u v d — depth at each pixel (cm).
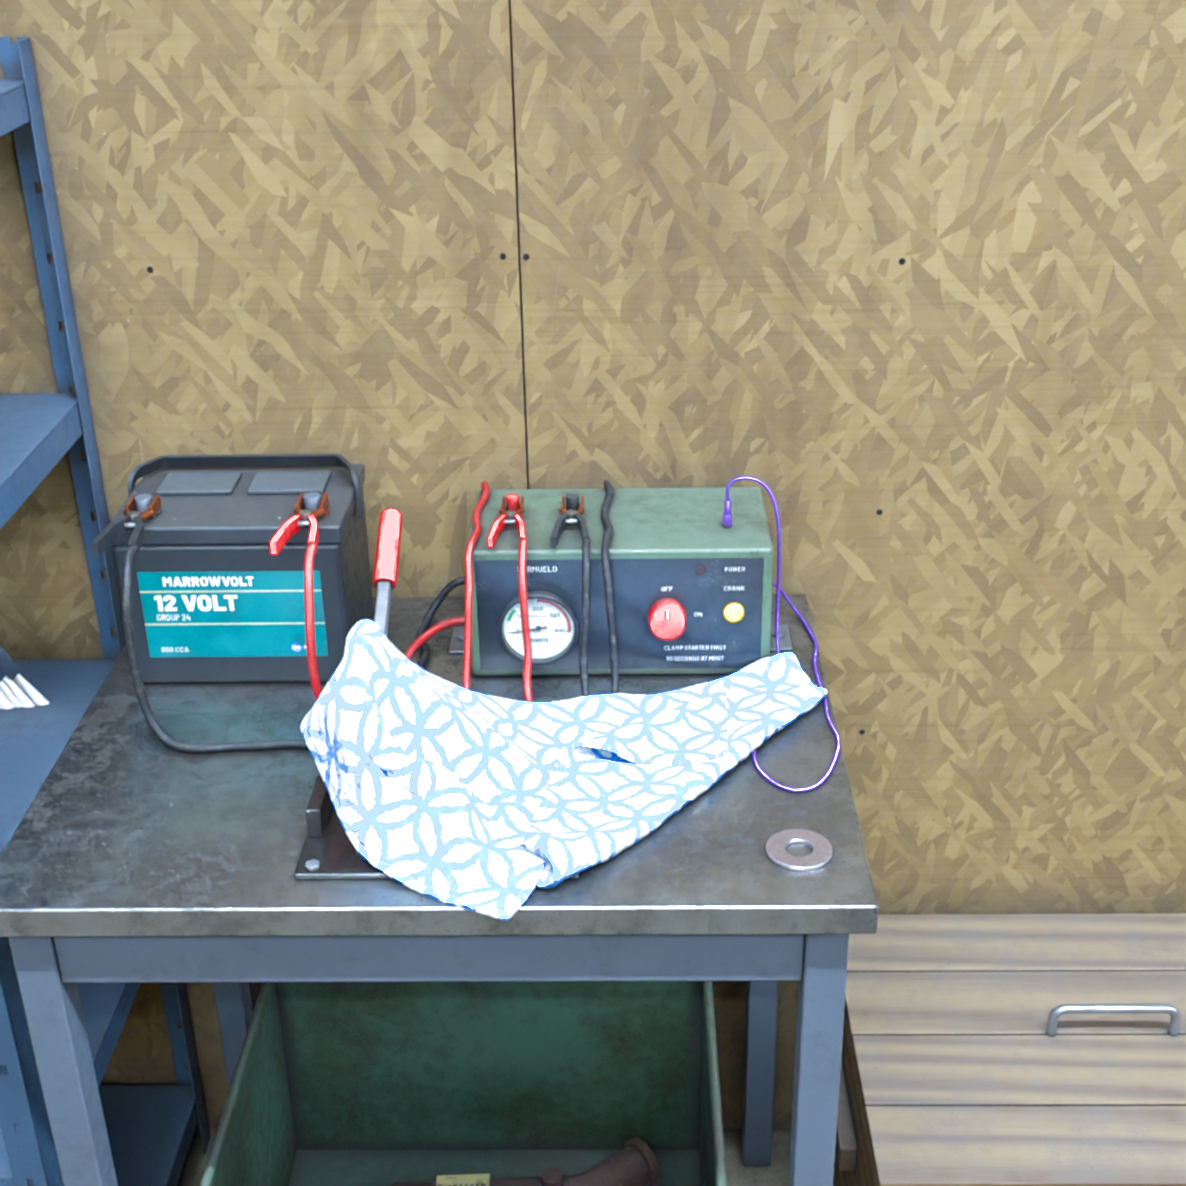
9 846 145.6
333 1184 207.2
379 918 136.9
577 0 161.2
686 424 180.9
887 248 171.7
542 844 137.7
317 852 142.9
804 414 180.2
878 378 178.1
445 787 141.9
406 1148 212.1
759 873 140.0
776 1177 220.4
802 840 143.7
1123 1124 172.7
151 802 151.7
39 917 137.5
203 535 163.9
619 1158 202.5
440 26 162.5
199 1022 220.5
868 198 169.4
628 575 166.5
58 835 147.1
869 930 136.6
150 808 150.8
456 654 177.2
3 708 183.8
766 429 181.0
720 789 152.0
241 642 169.5
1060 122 165.7
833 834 145.0
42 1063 147.3
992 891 208.6
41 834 147.3
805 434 181.2
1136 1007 183.2
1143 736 197.9
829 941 139.6
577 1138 210.8
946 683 195.1
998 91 164.4
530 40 163.0
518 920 136.7
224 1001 210.6
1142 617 190.7
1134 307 174.1
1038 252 171.6
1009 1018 188.0
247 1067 185.7
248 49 163.8
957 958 197.9
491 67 164.2
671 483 184.1
